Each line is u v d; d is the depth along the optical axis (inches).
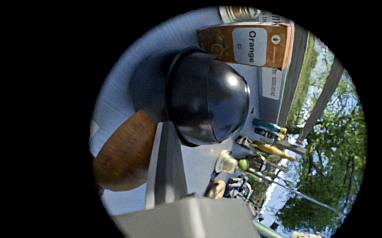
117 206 5.29
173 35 4.71
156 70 3.43
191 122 3.72
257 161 23.98
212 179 14.58
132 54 3.73
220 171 15.78
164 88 3.33
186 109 3.53
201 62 3.50
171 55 3.47
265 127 18.94
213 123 3.82
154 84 3.43
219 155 13.74
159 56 3.62
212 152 12.05
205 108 3.48
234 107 3.85
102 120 3.76
